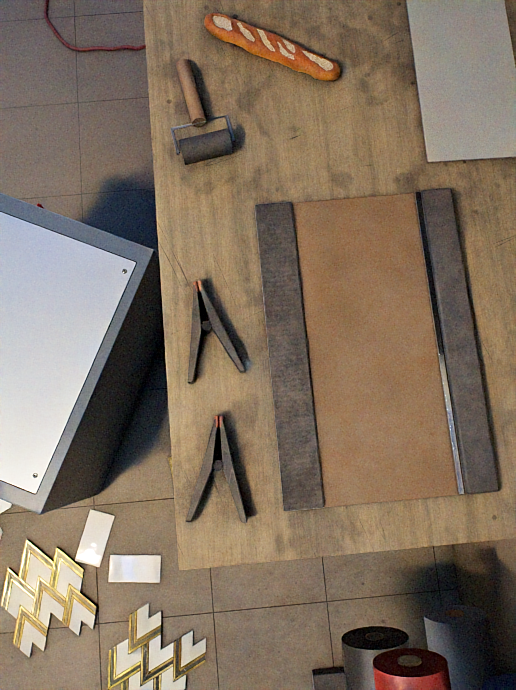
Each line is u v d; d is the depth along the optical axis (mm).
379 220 896
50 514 1647
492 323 873
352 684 1198
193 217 899
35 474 1202
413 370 855
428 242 884
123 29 1921
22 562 1613
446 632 1205
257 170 914
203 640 1581
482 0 964
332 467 829
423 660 954
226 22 937
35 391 1235
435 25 955
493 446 841
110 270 1284
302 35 957
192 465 833
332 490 824
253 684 1572
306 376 846
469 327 856
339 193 908
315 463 824
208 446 816
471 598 1524
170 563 1626
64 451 1213
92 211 1808
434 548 1638
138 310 1349
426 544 816
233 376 856
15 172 1829
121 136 1854
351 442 836
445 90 935
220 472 832
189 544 814
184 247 891
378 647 1187
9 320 1262
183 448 837
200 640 1589
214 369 858
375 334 864
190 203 904
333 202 900
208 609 1605
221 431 820
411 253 887
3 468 1206
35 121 1860
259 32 929
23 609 1592
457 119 926
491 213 904
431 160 913
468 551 1516
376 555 1634
